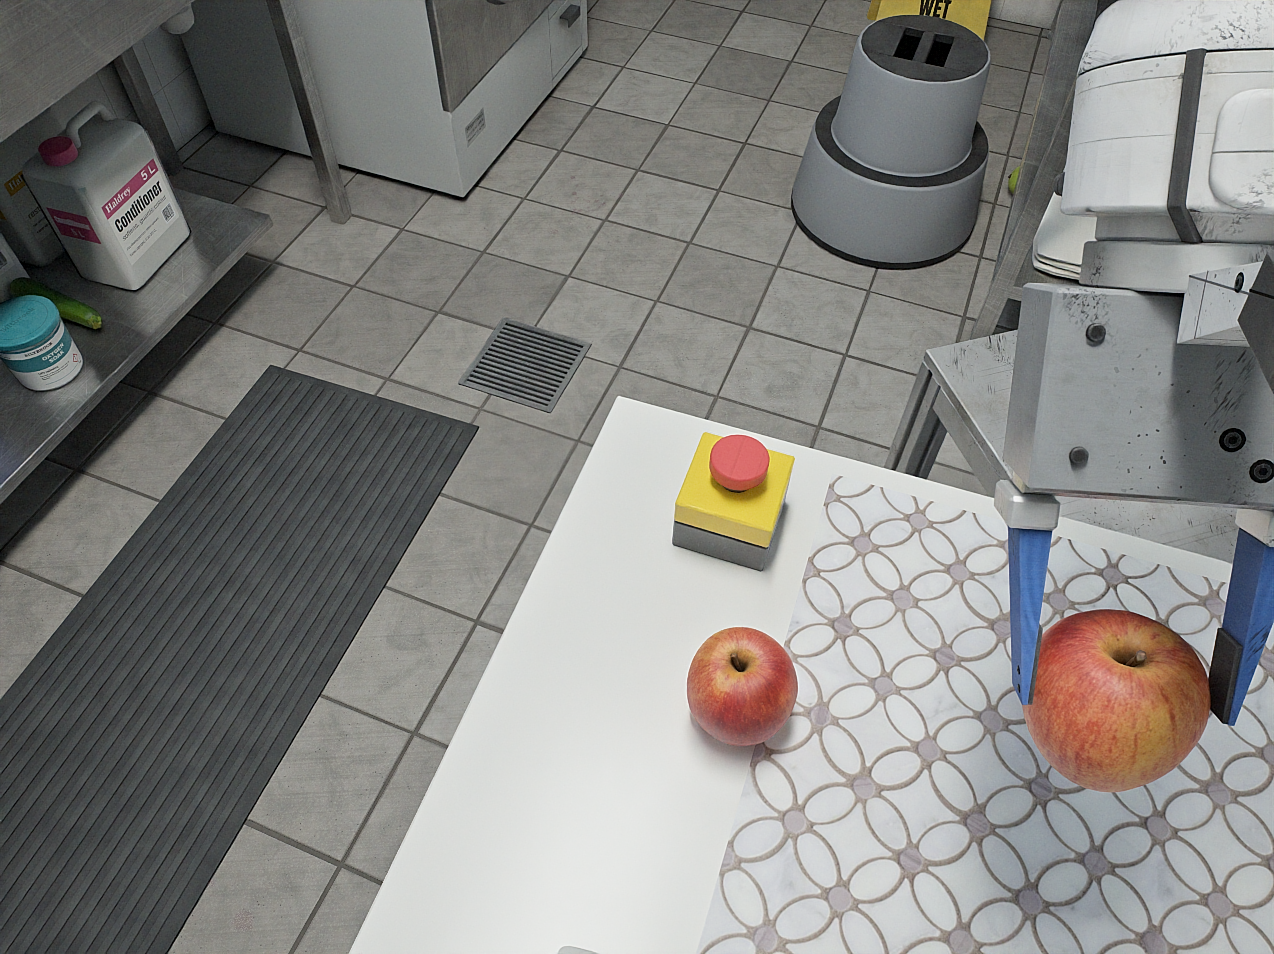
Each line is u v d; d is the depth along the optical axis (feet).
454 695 4.878
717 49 8.659
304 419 5.942
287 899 4.281
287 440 5.840
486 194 7.341
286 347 6.346
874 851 1.836
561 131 7.852
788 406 6.077
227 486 5.626
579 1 8.056
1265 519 1.109
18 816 4.456
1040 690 1.216
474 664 4.983
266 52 6.845
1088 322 1.050
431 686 4.903
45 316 5.123
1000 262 5.809
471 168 7.169
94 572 5.283
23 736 4.689
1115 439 1.072
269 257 6.874
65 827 4.429
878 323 6.540
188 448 5.822
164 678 4.891
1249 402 1.039
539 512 5.571
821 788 1.908
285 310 6.552
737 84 8.304
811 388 6.173
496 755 1.950
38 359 5.133
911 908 1.774
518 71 7.400
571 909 1.775
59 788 4.538
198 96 7.662
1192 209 0.976
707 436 2.235
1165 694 1.136
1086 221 5.995
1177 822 1.875
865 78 6.200
